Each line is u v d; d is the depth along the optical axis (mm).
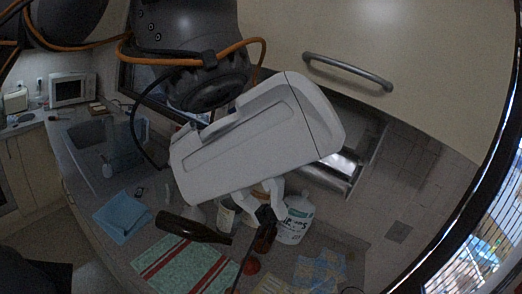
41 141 796
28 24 63
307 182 771
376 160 641
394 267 704
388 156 617
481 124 225
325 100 143
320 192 760
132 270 401
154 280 404
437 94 258
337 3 284
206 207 742
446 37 217
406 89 283
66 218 1067
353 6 275
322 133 144
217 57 145
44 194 882
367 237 726
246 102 152
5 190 478
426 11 219
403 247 667
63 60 1028
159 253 486
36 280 182
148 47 153
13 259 120
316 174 676
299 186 790
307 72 348
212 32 148
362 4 267
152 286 386
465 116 240
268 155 166
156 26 138
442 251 533
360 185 686
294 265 607
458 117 248
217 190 198
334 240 766
